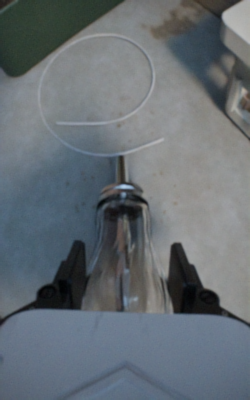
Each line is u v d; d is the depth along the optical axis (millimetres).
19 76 291
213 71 281
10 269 211
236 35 165
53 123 263
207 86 273
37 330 72
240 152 242
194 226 218
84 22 304
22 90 282
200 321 75
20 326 74
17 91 282
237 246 210
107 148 249
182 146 246
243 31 164
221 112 260
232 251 208
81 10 285
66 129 259
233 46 174
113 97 272
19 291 204
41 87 282
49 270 209
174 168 238
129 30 311
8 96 280
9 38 237
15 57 260
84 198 231
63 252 214
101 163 243
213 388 54
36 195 234
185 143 248
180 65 286
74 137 255
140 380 57
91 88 278
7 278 208
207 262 206
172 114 261
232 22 168
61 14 267
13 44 246
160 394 54
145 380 57
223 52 293
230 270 203
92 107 268
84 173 240
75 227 222
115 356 64
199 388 55
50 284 115
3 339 69
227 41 176
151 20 318
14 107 274
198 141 248
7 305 200
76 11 281
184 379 57
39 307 101
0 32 225
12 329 73
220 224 217
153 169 239
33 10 236
